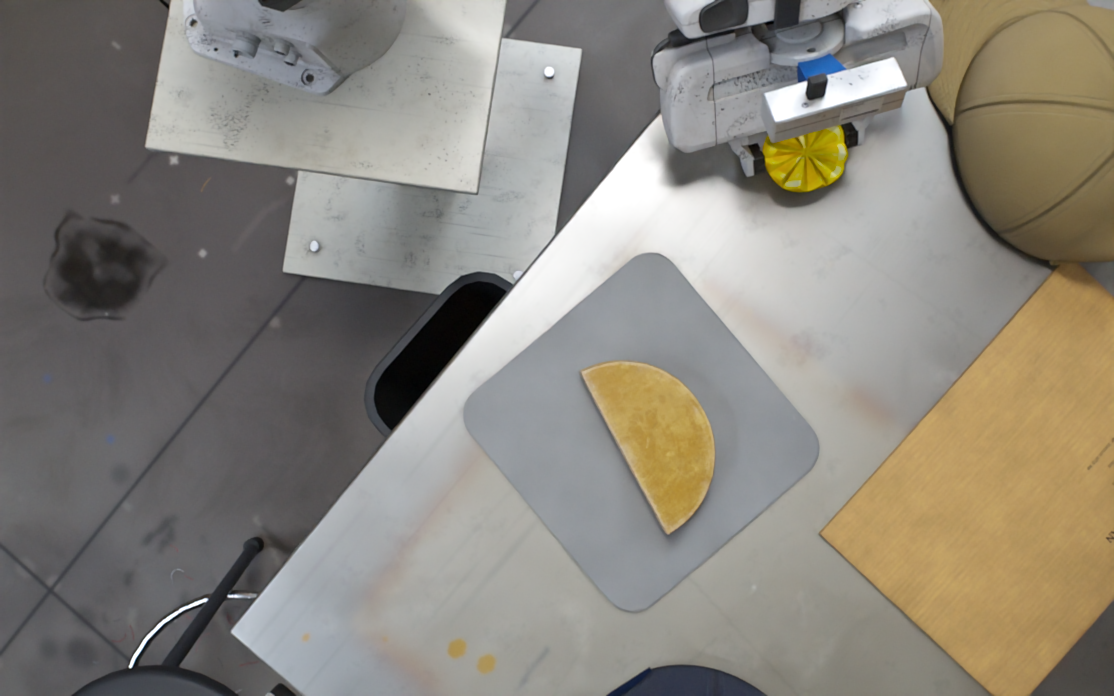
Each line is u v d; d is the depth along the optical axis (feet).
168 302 5.496
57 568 5.450
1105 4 2.552
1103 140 2.159
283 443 5.469
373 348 5.484
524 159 5.475
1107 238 2.284
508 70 5.491
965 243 2.533
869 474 2.515
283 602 2.508
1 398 5.481
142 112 5.530
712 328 2.516
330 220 5.467
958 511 2.498
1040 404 2.506
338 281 5.497
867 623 2.503
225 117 3.190
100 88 5.536
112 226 5.510
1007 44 2.321
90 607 5.442
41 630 5.439
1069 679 2.497
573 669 2.501
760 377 2.511
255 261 5.502
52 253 5.506
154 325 5.492
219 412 5.475
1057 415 2.505
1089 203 2.239
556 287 2.532
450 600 2.508
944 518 2.497
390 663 2.503
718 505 2.501
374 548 2.512
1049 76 2.198
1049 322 2.512
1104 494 2.498
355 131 3.188
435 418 2.522
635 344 2.515
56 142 5.526
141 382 5.482
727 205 2.538
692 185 2.539
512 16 5.542
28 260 5.505
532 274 2.533
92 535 5.455
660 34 5.536
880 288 2.530
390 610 2.507
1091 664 2.498
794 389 2.522
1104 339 2.511
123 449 5.470
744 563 2.509
